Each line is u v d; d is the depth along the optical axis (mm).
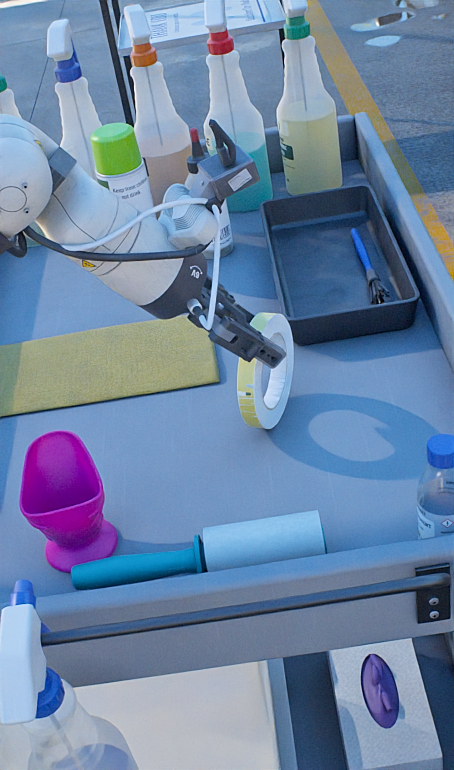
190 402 1079
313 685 1398
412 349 1092
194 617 690
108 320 1247
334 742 1317
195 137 1246
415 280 1191
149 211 826
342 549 867
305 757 1306
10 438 1078
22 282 1367
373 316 1104
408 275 1134
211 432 1030
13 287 1360
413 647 1340
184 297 870
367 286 1208
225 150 832
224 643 804
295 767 1219
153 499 960
